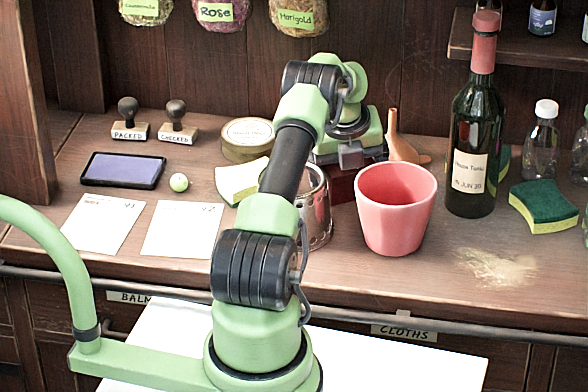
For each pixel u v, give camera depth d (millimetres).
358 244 1604
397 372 1460
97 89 1853
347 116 1564
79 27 1791
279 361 1214
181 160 1774
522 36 1605
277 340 1197
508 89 1745
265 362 1208
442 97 1775
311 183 1664
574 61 1556
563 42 1591
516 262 1569
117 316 1678
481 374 1454
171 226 1637
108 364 1270
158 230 1630
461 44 1586
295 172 1247
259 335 1185
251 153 1750
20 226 1206
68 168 1760
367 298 1530
